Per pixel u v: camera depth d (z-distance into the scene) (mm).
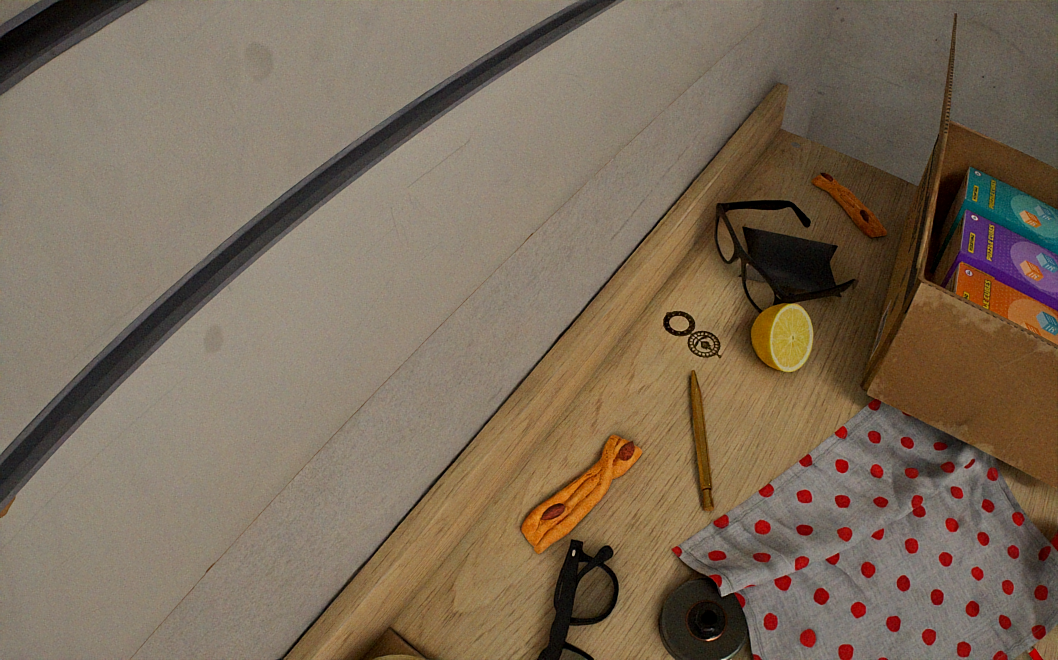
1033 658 361
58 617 183
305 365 256
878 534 452
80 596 191
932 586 418
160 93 149
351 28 195
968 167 583
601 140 388
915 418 508
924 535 445
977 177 556
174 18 141
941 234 625
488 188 311
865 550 445
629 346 592
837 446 506
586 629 435
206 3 147
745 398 547
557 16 287
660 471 510
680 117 535
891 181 730
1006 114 826
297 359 250
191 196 175
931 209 381
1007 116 826
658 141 517
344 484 354
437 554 457
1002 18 725
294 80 187
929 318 430
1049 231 501
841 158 762
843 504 470
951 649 384
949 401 451
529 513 496
